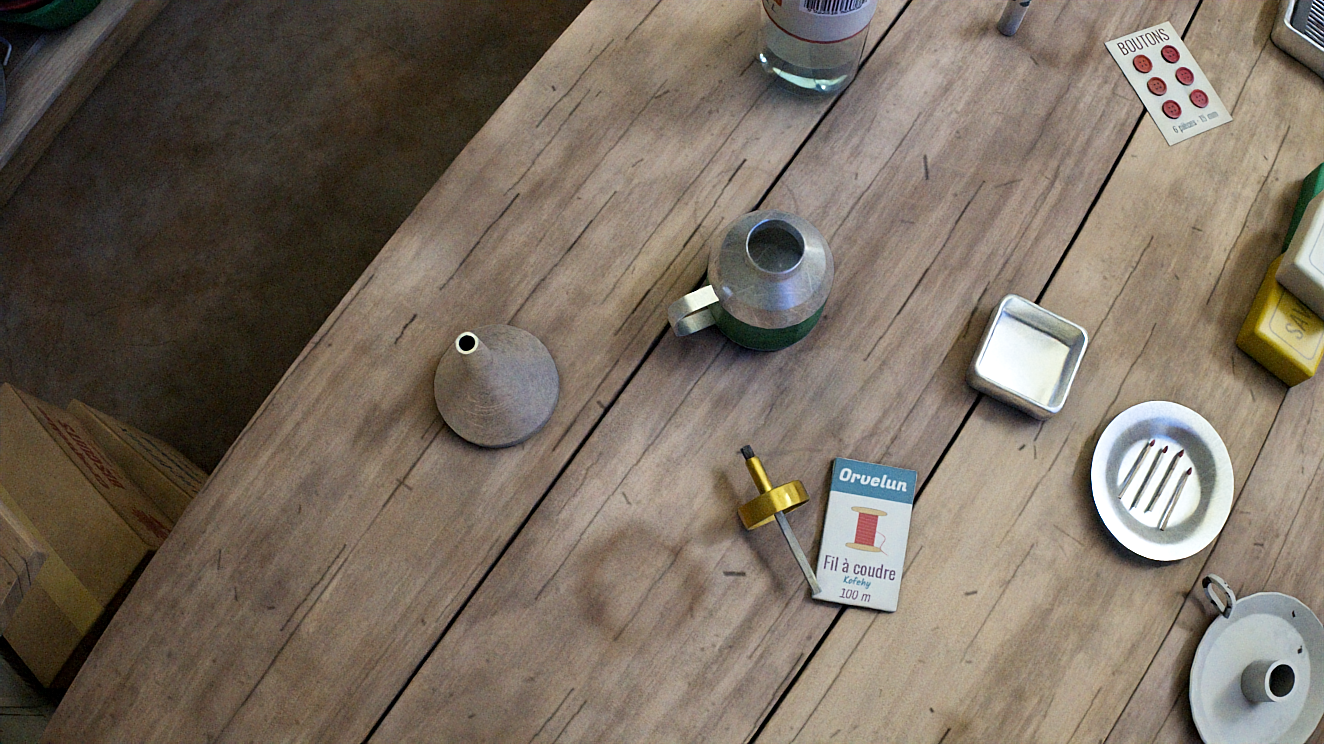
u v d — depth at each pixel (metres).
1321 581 0.591
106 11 1.645
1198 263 0.649
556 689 0.590
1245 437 0.617
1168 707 0.575
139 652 0.598
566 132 0.681
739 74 0.690
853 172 0.670
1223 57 0.691
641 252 0.658
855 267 0.653
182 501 1.225
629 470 0.623
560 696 0.589
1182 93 0.681
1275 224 0.655
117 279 1.629
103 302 1.619
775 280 0.573
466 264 0.658
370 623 0.601
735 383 0.635
